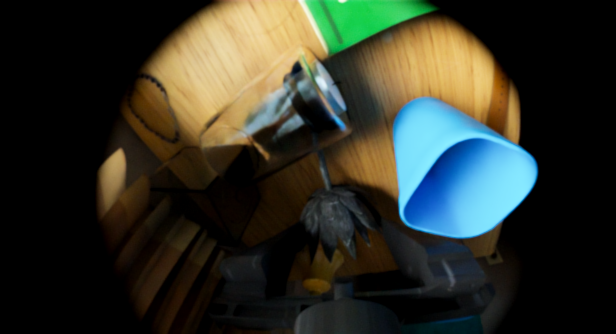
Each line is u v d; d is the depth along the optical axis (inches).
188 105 7.04
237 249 13.11
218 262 7.22
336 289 3.73
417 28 4.76
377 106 6.43
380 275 35.02
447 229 4.64
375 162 7.89
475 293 3.92
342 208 6.73
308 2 3.77
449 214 5.00
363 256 12.62
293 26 5.12
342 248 12.27
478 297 3.96
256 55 5.73
